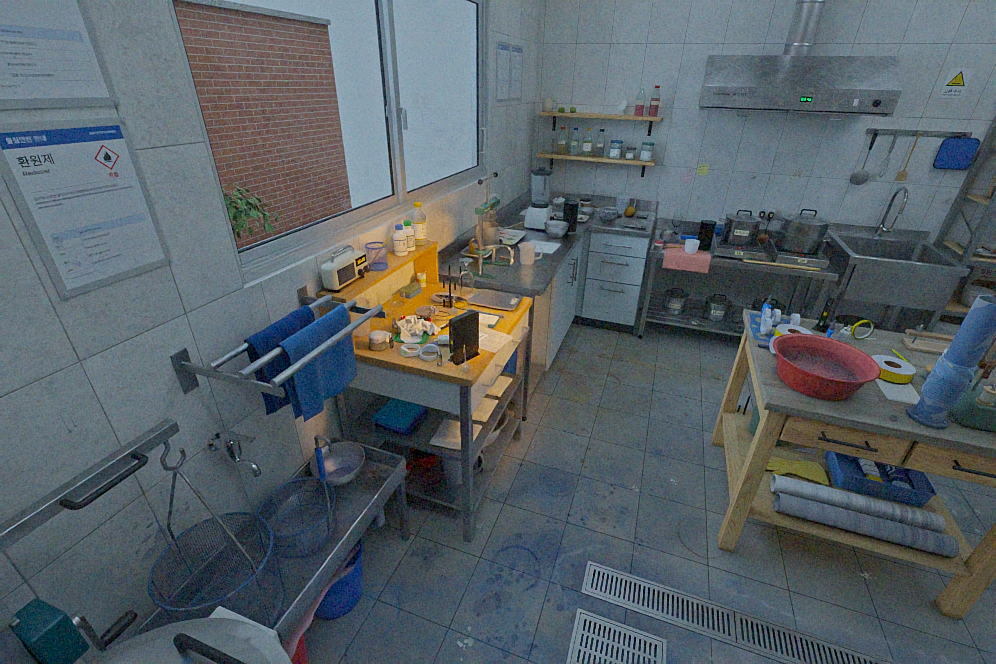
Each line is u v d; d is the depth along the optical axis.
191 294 1.217
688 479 2.351
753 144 3.314
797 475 2.069
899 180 3.094
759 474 1.775
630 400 2.922
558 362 3.294
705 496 2.259
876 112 2.630
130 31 0.983
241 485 1.499
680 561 1.947
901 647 1.674
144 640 0.863
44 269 0.917
